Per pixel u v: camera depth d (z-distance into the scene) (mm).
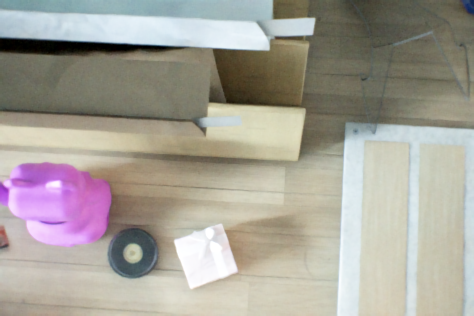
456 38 947
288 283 896
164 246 909
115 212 919
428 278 885
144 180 925
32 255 912
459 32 949
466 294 881
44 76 627
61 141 901
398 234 896
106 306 897
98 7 576
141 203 920
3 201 836
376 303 881
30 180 791
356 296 884
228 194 919
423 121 928
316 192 916
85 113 571
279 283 896
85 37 564
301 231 907
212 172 924
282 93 887
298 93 883
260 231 909
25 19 534
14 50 750
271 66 803
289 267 899
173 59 652
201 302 895
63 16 524
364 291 884
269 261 901
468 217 898
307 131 930
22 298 902
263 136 819
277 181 920
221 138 839
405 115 930
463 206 900
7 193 829
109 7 575
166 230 912
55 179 791
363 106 934
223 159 927
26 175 793
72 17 525
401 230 897
